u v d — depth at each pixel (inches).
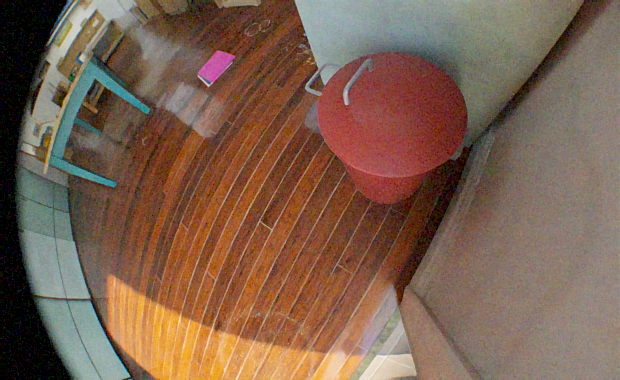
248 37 40.62
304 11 19.59
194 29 46.83
